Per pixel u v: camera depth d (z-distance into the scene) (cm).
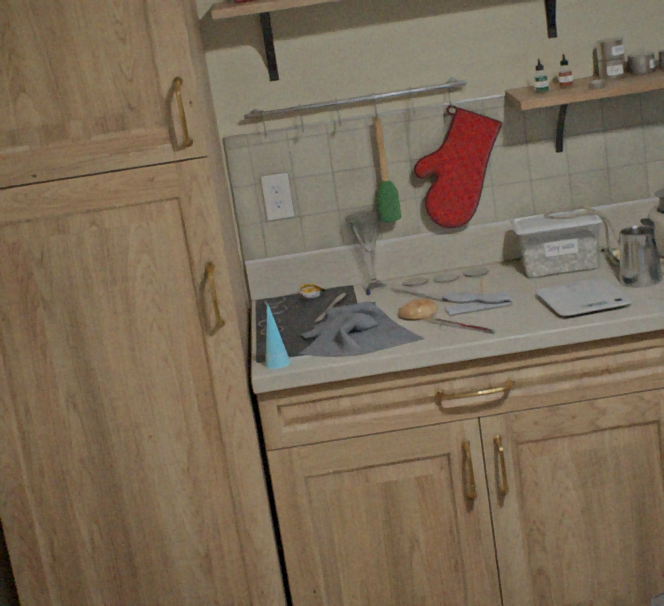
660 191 355.9
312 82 361.0
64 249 307.6
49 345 313.1
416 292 356.0
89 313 311.7
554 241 357.3
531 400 322.7
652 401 324.4
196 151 303.4
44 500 323.0
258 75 359.8
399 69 361.4
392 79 361.9
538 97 345.0
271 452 322.5
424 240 371.4
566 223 352.5
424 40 359.8
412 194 369.1
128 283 310.4
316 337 335.0
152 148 302.8
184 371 316.4
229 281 311.7
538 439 325.5
